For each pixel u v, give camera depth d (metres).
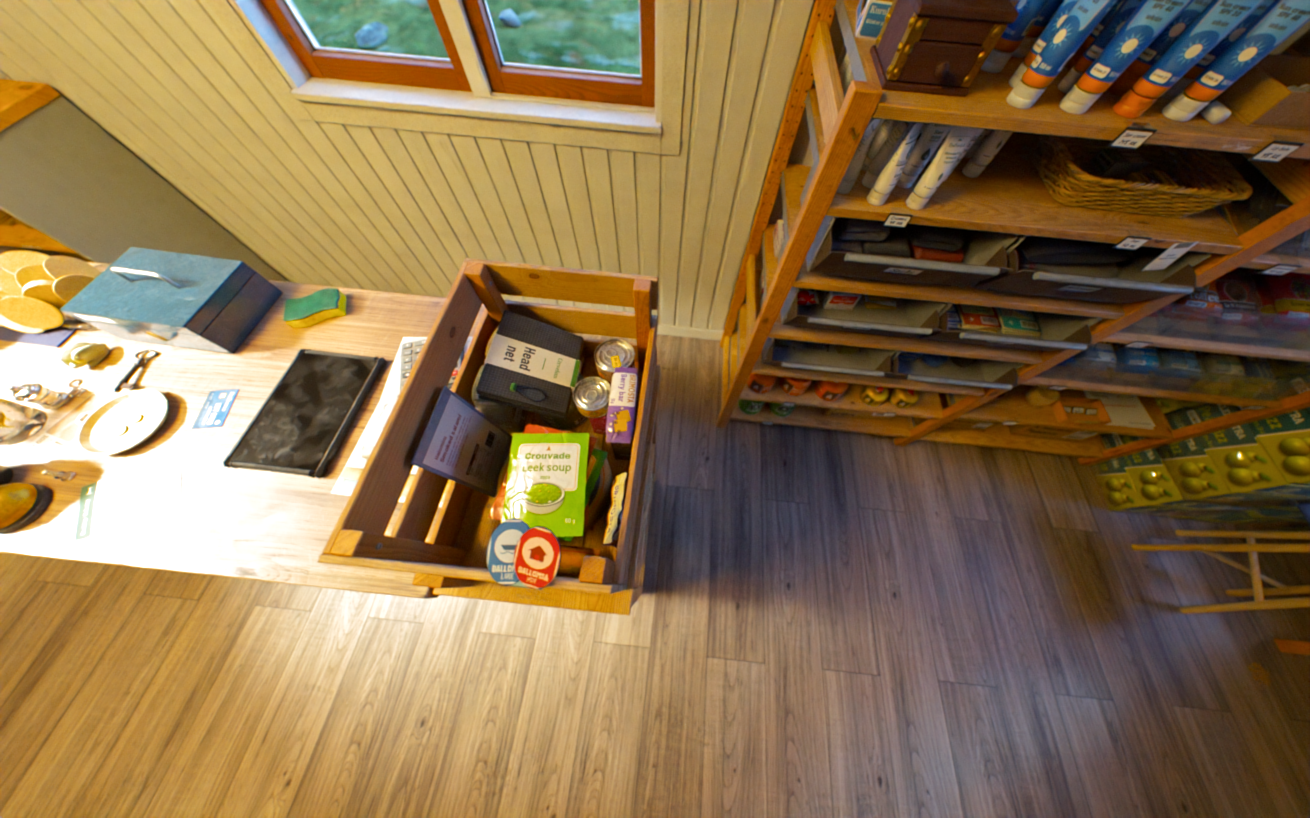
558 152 1.115
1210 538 1.499
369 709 1.162
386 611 1.282
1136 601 1.383
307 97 1.021
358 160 1.194
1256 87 0.532
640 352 0.678
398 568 0.362
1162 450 1.389
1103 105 0.552
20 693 1.149
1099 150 0.755
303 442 0.647
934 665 1.269
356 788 1.081
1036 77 0.508
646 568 1.374
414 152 1.152
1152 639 1.328
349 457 0.654
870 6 0.595
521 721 1.162
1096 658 1.296
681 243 1.369
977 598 1.368
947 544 1.451
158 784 1.070
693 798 1.097
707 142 1.043
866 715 1.201
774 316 0.953
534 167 1.160
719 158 1.085
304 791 1.074
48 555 0.568
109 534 0.584
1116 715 1.224
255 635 1.238
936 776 1.139
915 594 1.367
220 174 1.290
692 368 1.777
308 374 0.707
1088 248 0.751
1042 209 0.695
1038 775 1.149
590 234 1.365
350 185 1.279
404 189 1.272
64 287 0.711
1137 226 0.682
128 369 0.716
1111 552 1.460
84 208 1.152
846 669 1.255
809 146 1.027
